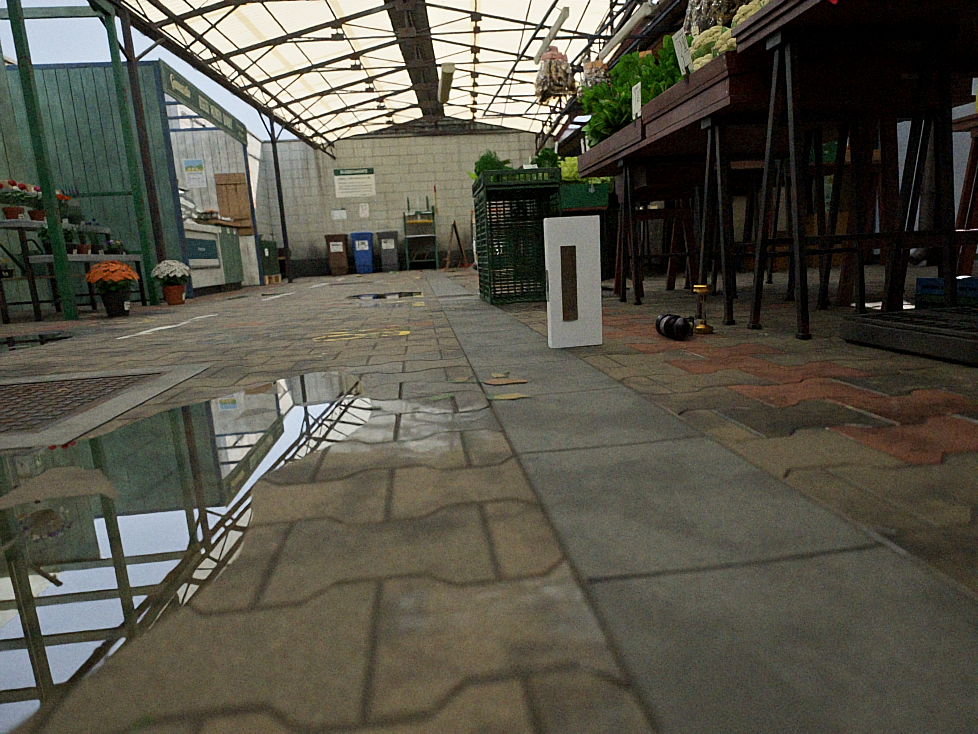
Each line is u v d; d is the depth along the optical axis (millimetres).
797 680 368
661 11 6463
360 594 491
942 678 361
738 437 824
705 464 733
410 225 14114
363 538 590
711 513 602
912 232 1585
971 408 890
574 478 714
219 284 7195
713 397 1042
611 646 411
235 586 515
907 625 411
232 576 532
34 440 1022
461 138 13889
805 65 1744
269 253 9612
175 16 6209
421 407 1094
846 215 4987
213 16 6677
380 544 576
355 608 471
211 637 444
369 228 14019
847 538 533
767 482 666
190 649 431
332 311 3413
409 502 672
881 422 849
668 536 560
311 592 499
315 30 7545
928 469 676
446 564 532
